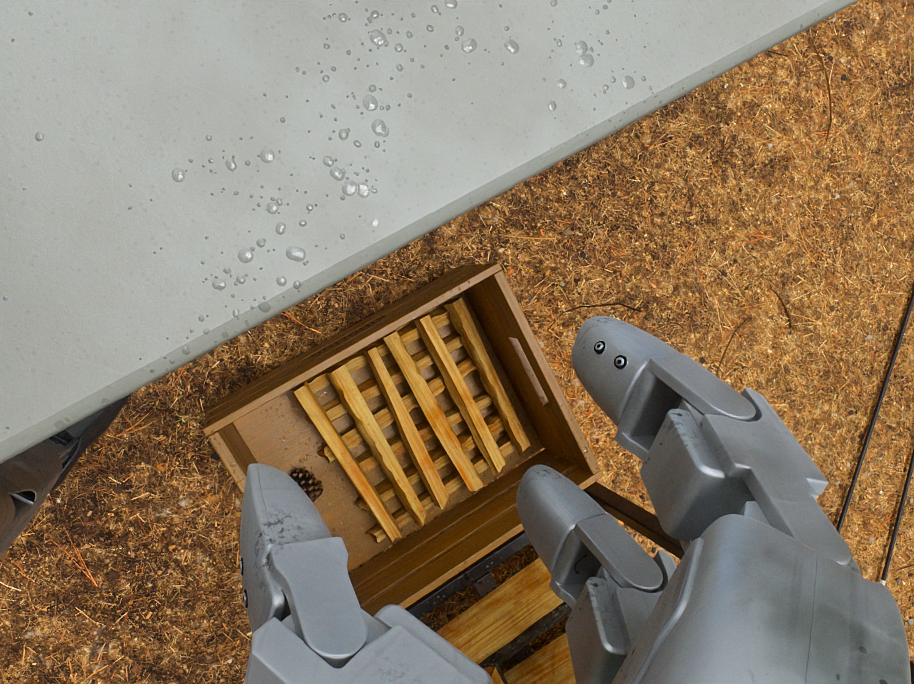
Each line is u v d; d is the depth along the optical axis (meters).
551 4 0.287
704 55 0.308
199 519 0.976
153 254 0.252
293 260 0.266
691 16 0.305
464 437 1.015
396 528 0.968
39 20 0.236
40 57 0.237
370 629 0.124
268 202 0.261
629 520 0.922
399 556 0.972
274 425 0.957
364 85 0.268
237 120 0.256
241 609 1.002
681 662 0.101
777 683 0.096
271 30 0.257
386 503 1.010
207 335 0.259
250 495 0.145
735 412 0.162
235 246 0.259
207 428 0.779
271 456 0.959
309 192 0.265
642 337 0.190
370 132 0.270
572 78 0.292
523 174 0.291
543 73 0.288
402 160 0.274
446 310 0.990
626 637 0.172
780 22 0.318
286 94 0.260
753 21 0.314
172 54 0.248
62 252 0.243
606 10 0.294
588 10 0.291
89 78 0.242
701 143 1.153
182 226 0.254
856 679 0.098
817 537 0.126
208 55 0.252
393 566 0.954
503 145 0.286
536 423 1.037
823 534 0.128
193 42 0.250
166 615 0.974
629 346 0.186
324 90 0.264
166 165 0.251
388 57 0.270
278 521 0.137
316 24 0.261
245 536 0.144
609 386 0.187
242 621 1.004
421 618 1.080
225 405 0.858
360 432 0.952
